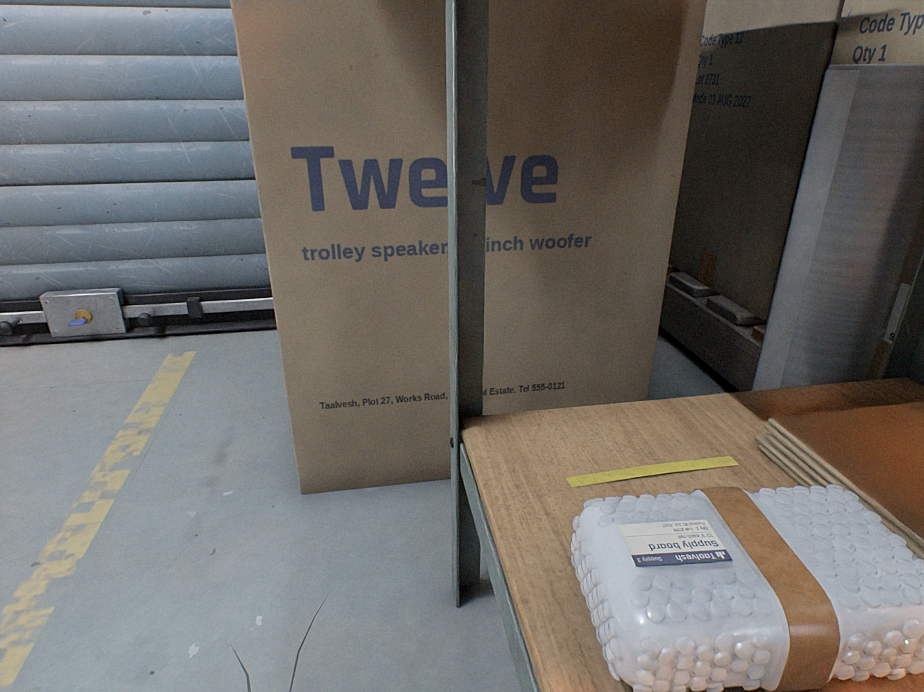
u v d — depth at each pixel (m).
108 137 1.107
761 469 0.464
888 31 0.691
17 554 0.673
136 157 1.126
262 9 0.541
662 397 0.994
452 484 0.562
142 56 1.067
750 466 0.468
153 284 1.220
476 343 0.514
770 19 0.884
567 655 0.316
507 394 0.755
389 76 0.581
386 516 0.728
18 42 1.024
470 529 0.599
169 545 0.685
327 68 0.569
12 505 0.749
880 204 0.569
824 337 0.633
